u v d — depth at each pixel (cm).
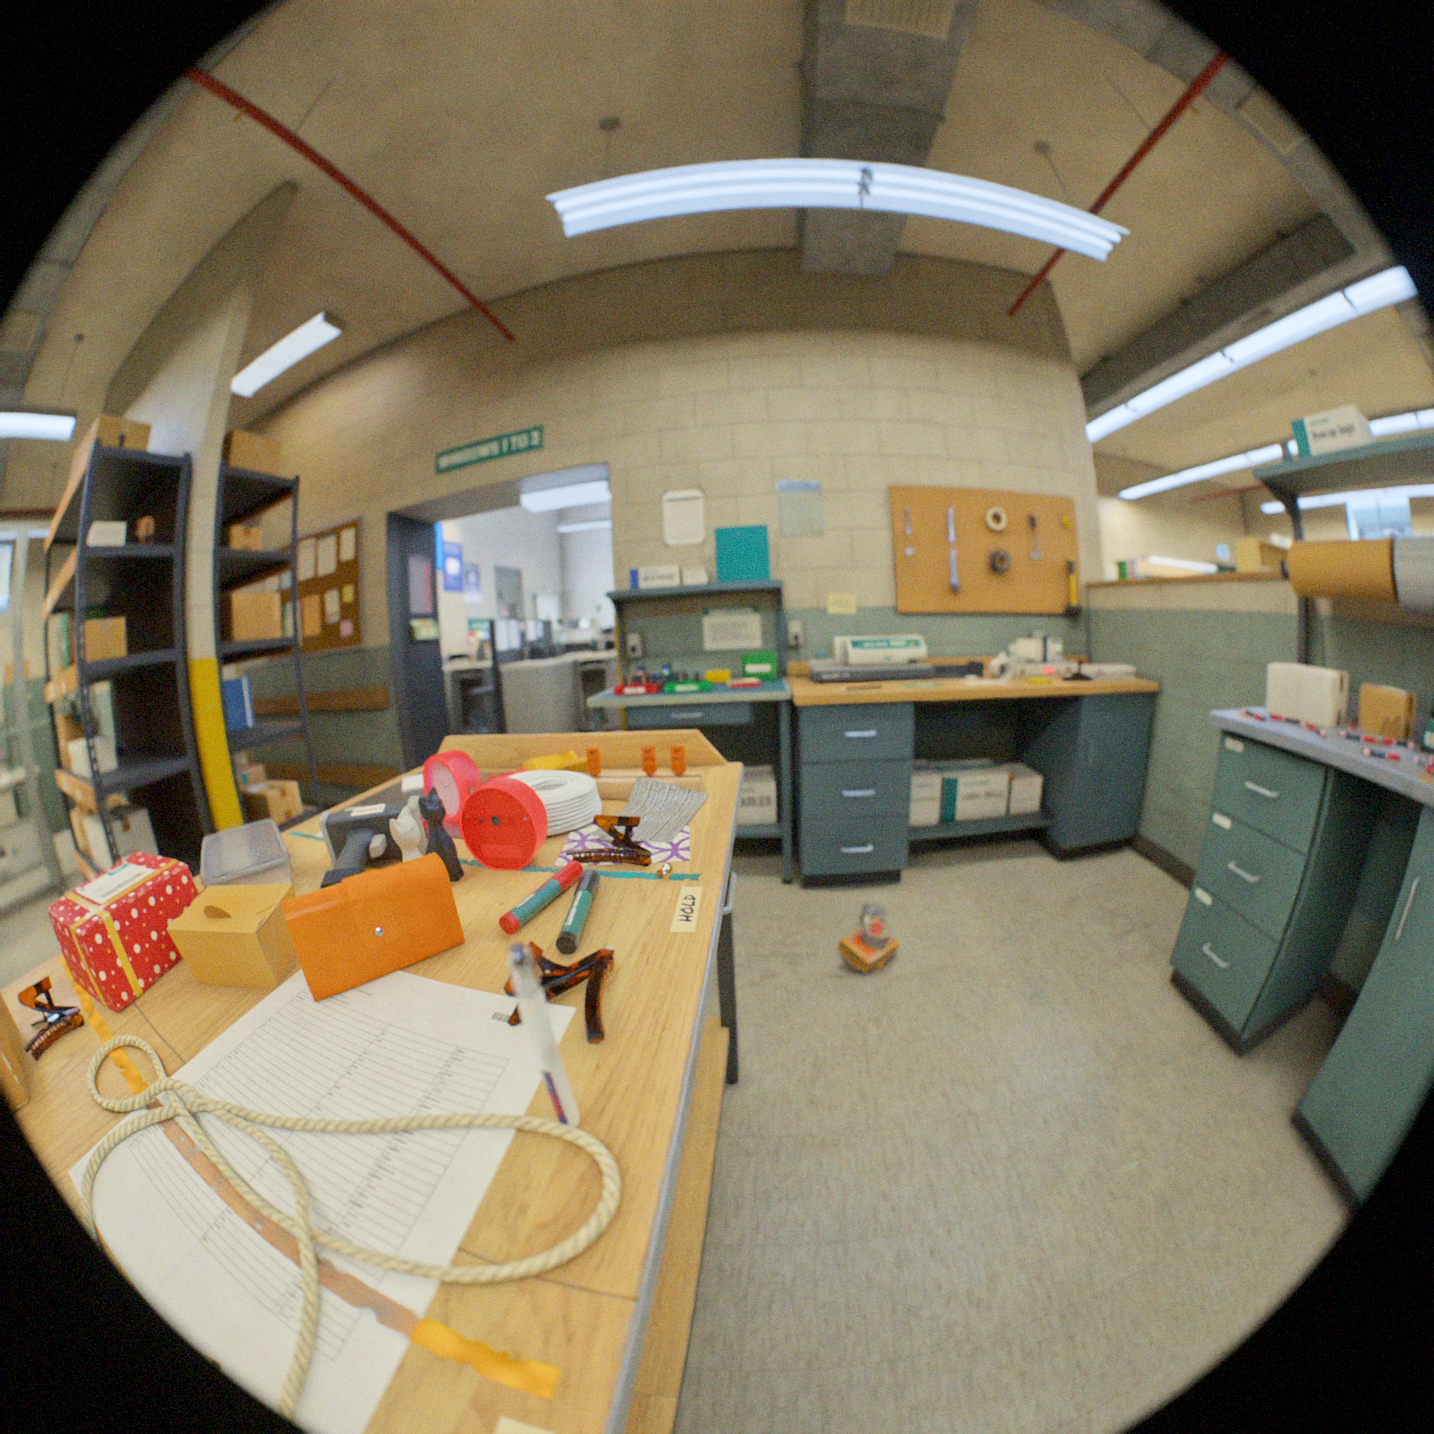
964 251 204.2
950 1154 78.7
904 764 199.6
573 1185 19.0
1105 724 187.1
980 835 249.6
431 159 112.5
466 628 685.6
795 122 124.2
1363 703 49.8
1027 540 238.8
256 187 68.1
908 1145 84.6
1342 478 48.0
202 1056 18.0
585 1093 26.2
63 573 56.2
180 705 106.5
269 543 288.5
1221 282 116.5
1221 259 101.6
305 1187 12.9
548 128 116.2
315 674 298.5
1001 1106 88.1
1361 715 50.7
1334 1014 43.3
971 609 248.5
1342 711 58.8
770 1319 45.7
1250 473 385.4
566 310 244.6
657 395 249.5
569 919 44.8
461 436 262.6
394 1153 18.2
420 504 277.4
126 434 73.0
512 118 104.1
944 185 111.4
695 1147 73.9
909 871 222.7
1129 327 223.3
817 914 196.0
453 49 53.1
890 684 214.1
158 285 72.8
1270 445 214.3
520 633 523.7
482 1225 15.2
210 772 116.1
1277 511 388.4
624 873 58.6
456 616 658.3
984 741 260.3
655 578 248.3
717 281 234.4
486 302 246.8
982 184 106.3
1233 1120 45.0
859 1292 49.1
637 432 253.8
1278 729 68.8
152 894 25.6
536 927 46.5
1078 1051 96.2
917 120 92.6
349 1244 10.4
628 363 247.7
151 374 97.4
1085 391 321.0
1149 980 110.7
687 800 82.5
